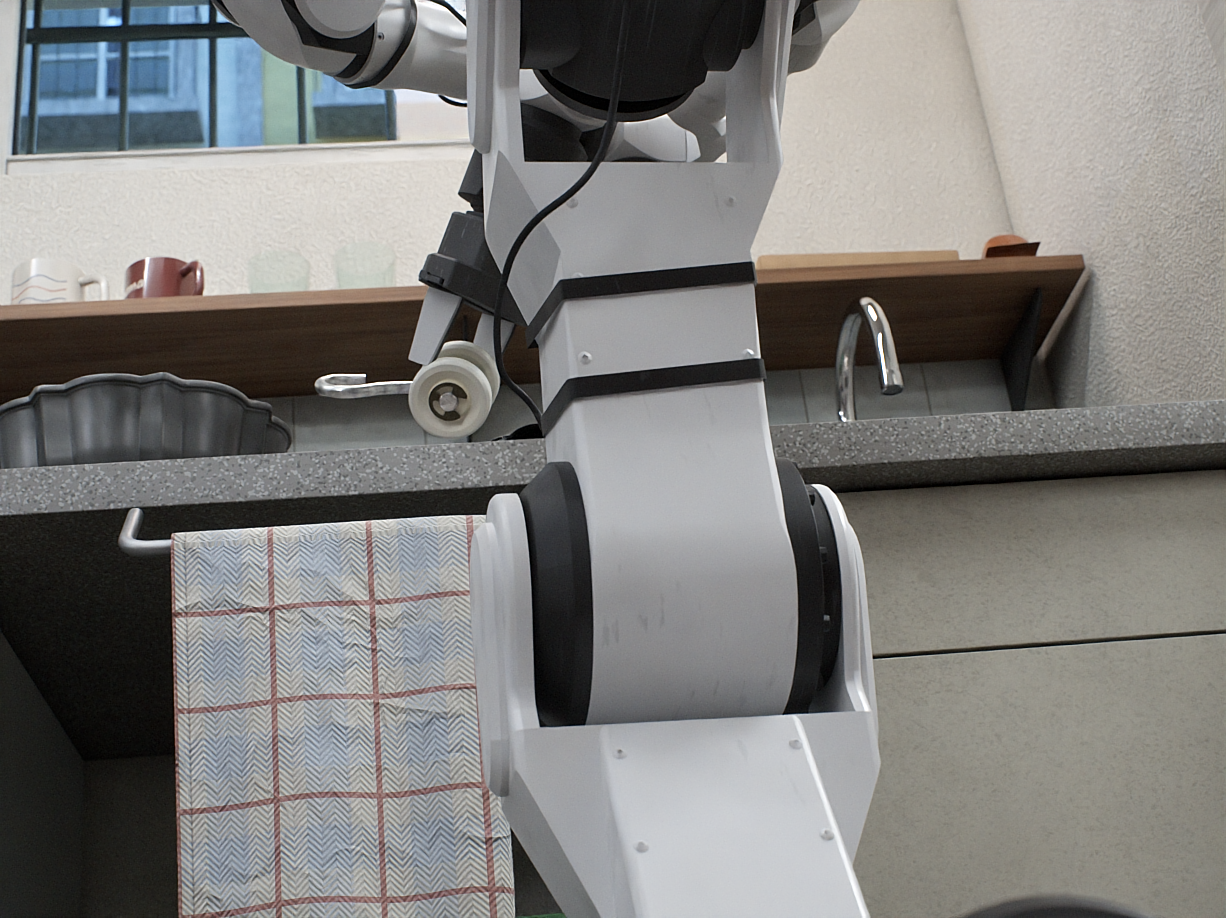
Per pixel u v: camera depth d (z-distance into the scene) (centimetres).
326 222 217.8
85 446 140.9
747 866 79.2
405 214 219.2
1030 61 214.3
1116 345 193.5
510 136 95.2
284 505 135.8
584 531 87.1
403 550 126.5
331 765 118.2
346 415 205.0
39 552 138.8
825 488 94.0
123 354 193.6
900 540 141.4
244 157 230.7
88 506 133.3
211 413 144.7
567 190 90.2
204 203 217.8
